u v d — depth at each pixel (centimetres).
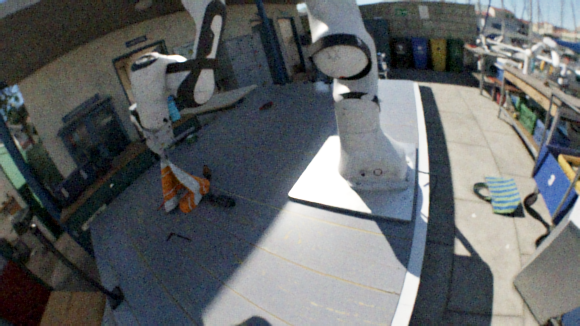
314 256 38.4
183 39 281.8
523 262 53.5
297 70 670.1
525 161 107.0
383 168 45.3
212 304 32.8
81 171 78.4
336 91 44.0
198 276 39.2
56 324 22.4
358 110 40.5
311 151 71.5
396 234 36.6
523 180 95.1
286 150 76.4
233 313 30.7
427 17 364.1
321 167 60.3
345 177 52.2
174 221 57.6
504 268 60.5
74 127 149.5
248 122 114.1
